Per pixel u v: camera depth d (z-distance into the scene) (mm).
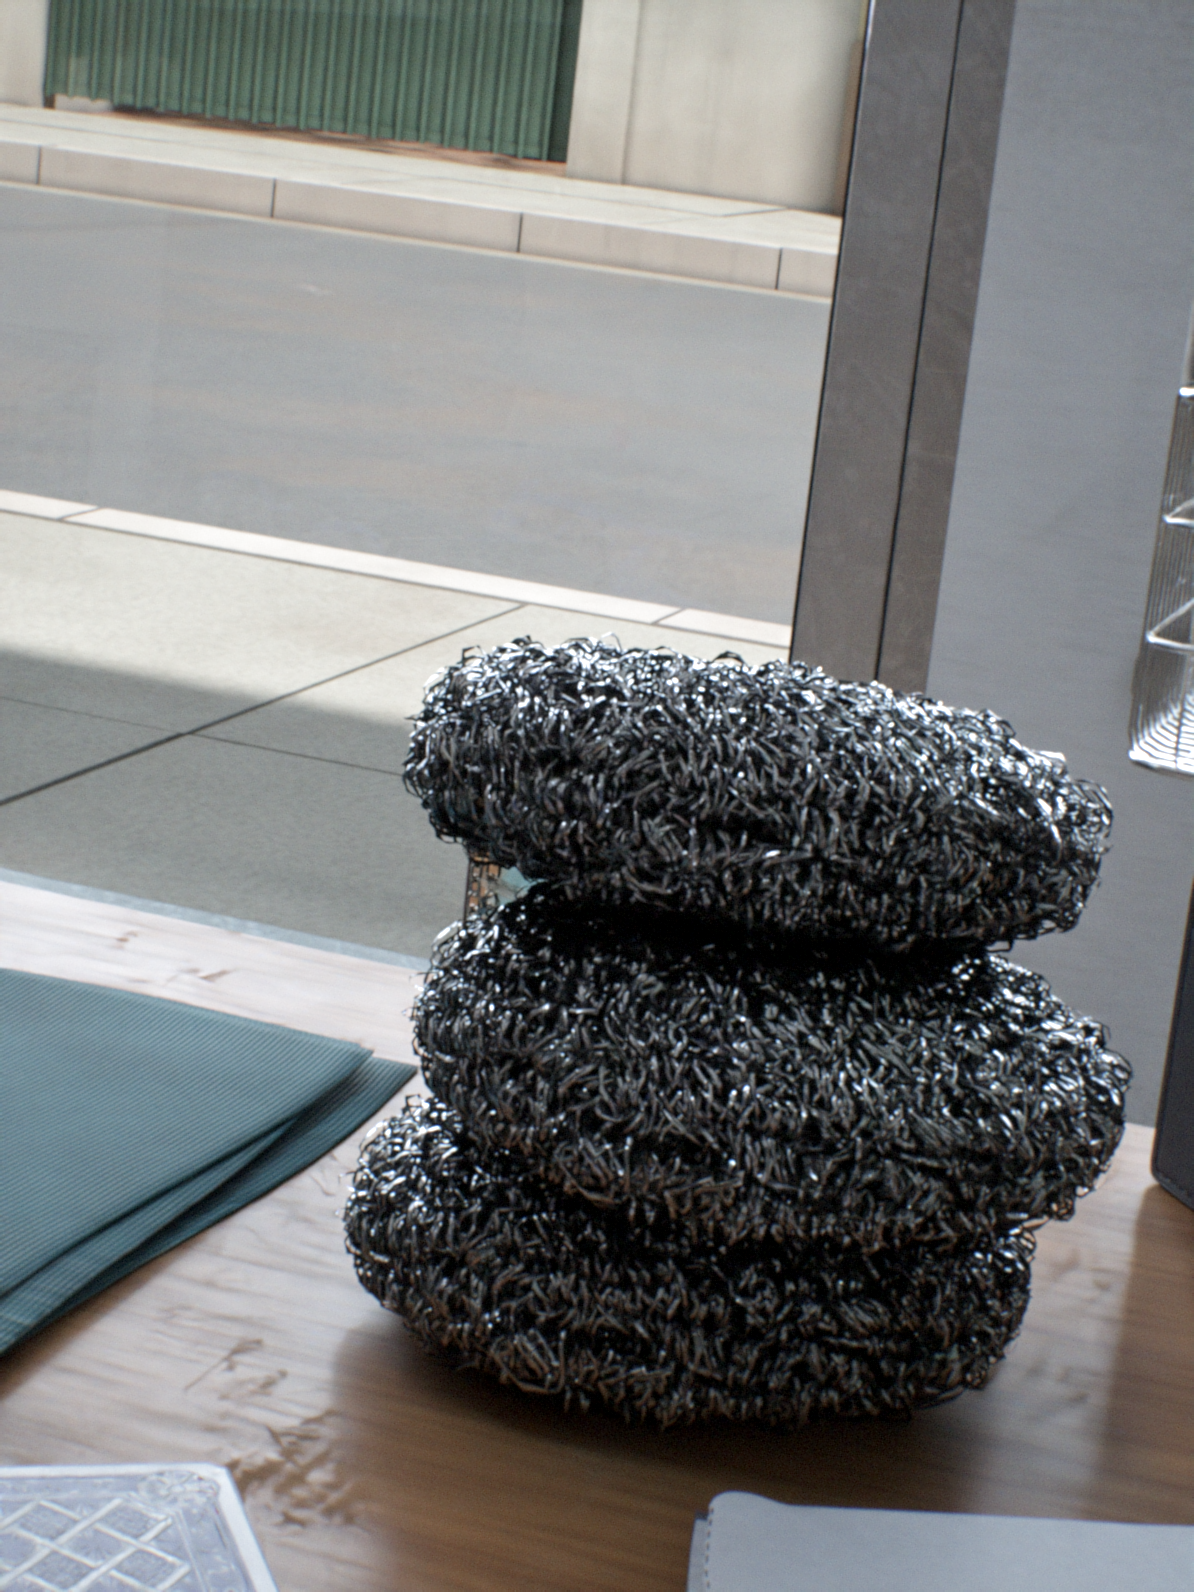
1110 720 2459
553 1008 462
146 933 686
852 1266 471
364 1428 471
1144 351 2402
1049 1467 483
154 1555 394
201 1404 473
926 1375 475
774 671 497
